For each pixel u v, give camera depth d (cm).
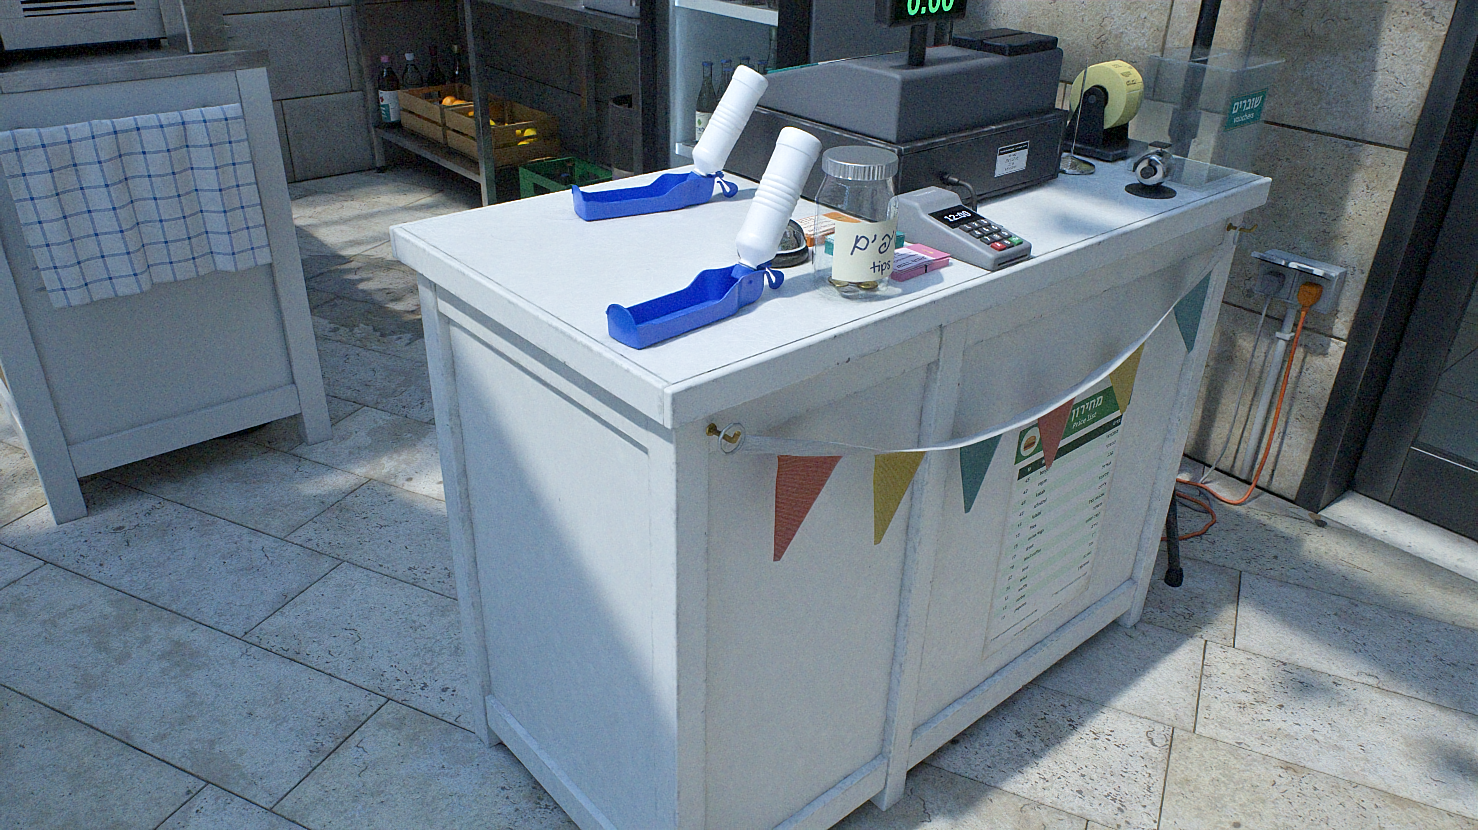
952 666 164.0
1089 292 145.1
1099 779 170.4
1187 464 257.9
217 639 194.4
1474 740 180.0
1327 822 164.1
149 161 203.6
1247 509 241.0
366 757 170.8
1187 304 161.0
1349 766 174.2
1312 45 212.6
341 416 268.4
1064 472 163.9
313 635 196.0
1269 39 218.3
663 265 124.7
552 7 314.0
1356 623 206.4
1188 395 179.6
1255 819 164.2
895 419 128.6
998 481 151.3
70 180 197.5
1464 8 191.5
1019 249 127.3
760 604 124.8
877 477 124.0
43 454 217.2
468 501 151.3
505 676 161.3
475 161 402.2
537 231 134.1
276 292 237.7
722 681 125.7
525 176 378.0
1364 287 219.0
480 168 383.1
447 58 463.4
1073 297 142.8
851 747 152.6
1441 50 196.8
